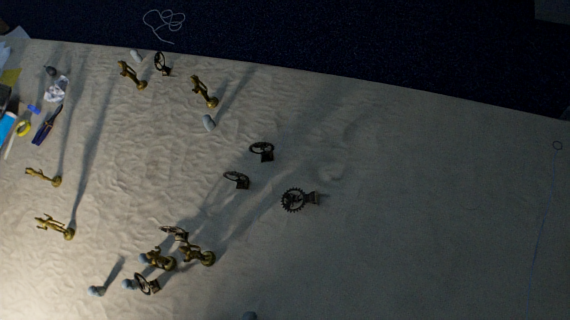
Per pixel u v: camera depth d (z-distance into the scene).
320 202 1.015
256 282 0.951
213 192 1.084
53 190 1.200
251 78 1.241
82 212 1.138
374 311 0.870
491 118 1.028
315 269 0.940
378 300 0.879
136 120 1.258
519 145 0.978
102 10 2.976
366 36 2.303
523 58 2.039
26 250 1.116
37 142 1.283
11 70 1.553
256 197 1.054
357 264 0.926
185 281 0.983
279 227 1.004
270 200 1.042
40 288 1.048
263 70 1.247
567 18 2.050
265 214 1.027
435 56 2.149
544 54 2.025
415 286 0.876
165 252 1.030
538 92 1.928
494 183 0.947
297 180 1.054
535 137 0.978
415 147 1.033
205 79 1.278
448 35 2.201
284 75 1.222
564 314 0.778
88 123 1.299
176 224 1.061
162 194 1.113
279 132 1.131
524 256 0.854
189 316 0.940
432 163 1.003
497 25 2.173
